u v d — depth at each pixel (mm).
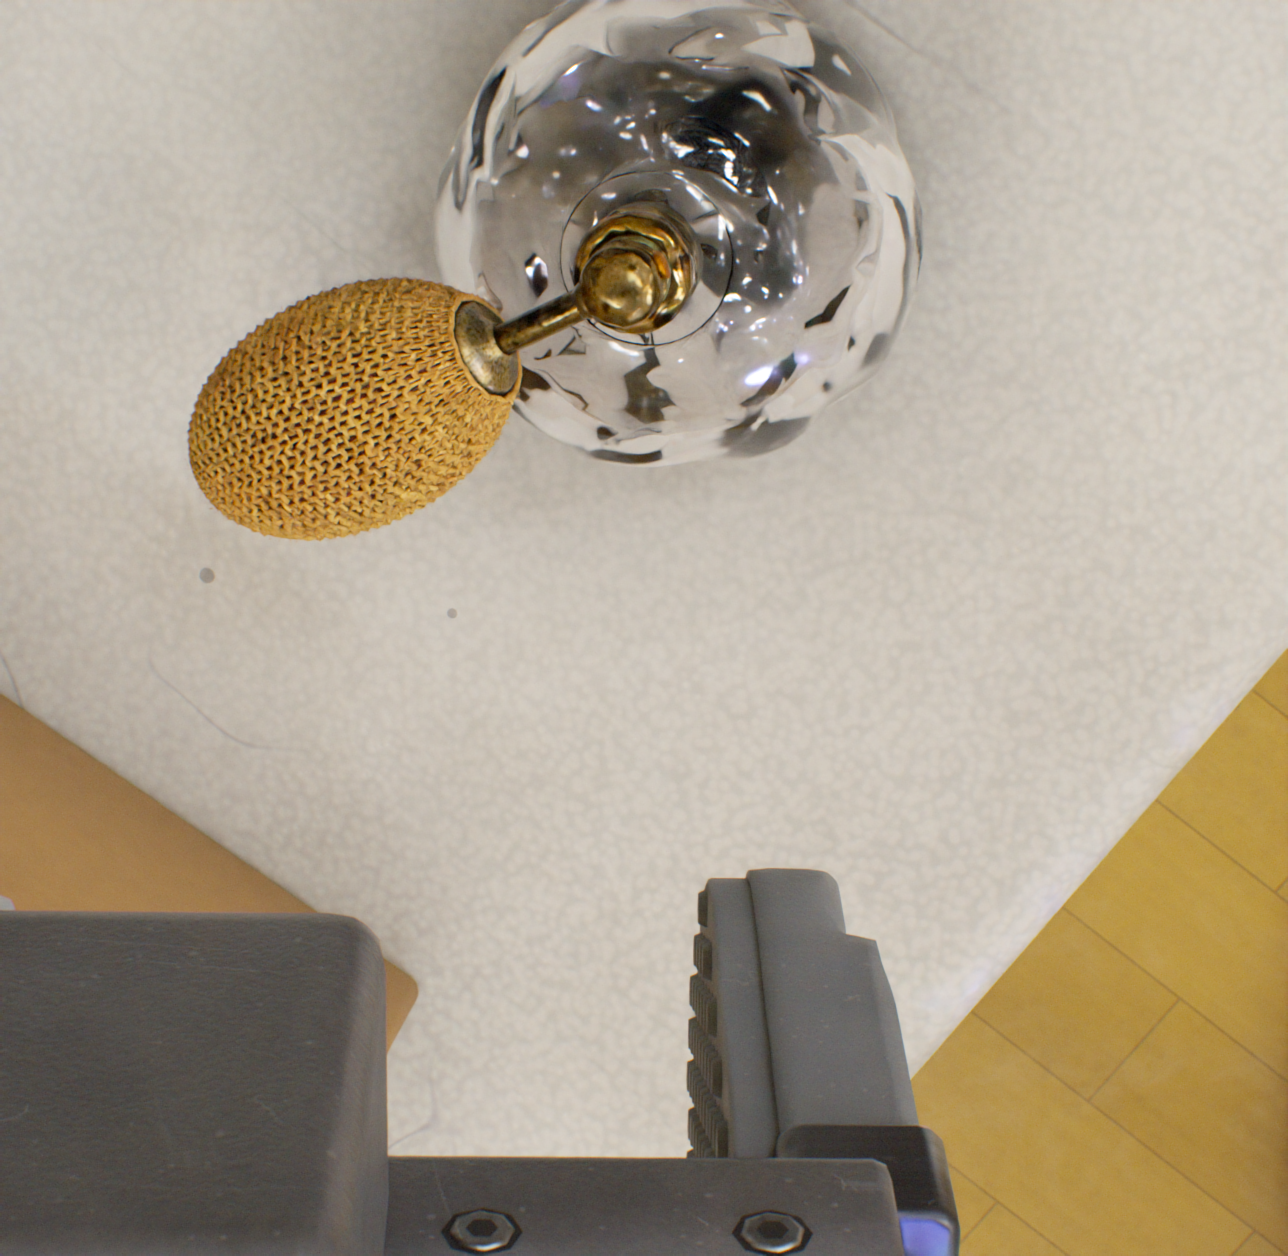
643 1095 495
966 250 454
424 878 491
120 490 481
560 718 481
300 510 393
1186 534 460
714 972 233
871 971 229
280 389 385
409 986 491
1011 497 462
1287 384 453
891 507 465
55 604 488
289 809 491
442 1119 501
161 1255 147
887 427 462
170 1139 155
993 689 470
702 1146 234
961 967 483
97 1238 147
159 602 485
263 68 461
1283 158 444
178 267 471
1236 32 441
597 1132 498
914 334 458
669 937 488
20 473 483
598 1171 191
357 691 484
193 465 402
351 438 385
